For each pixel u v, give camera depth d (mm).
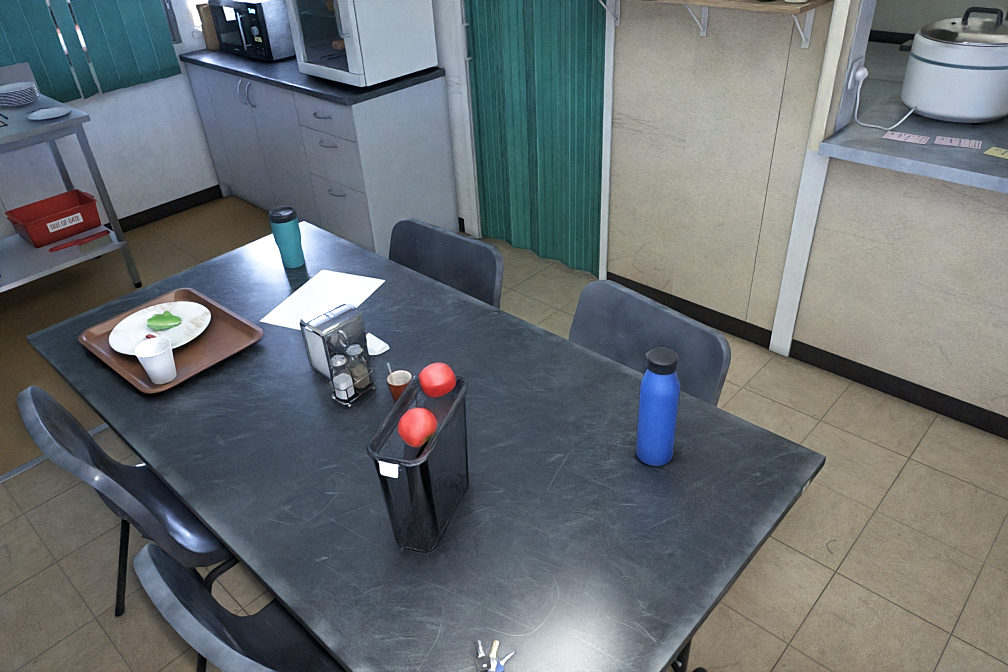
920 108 2416
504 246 3855
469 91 3506
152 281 3747
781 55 2419
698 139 2770
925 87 2377
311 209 3912
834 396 2698
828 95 2278
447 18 3394
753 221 2763
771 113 2530
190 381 1747
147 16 3884
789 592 2018
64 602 2125
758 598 2008
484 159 3674
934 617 1931
